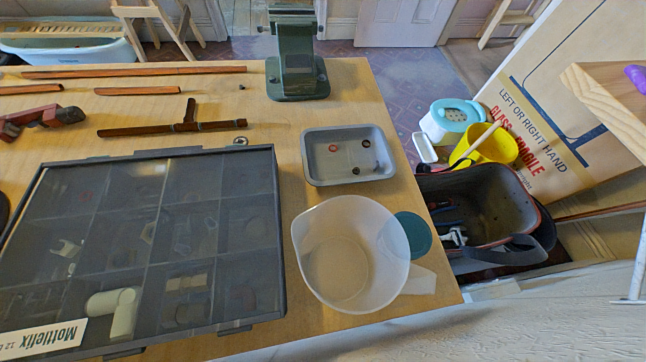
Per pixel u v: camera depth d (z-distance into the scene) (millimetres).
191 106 481
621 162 941
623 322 230
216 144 454
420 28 2016
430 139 1552
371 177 411
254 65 587
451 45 2250
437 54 2147
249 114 501
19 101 466
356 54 2034
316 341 483
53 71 496
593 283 515
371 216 405
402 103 1759
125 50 1585
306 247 368
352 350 340
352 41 2134
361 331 495
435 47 2206
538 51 1206
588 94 237
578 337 214
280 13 500
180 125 450
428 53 2143
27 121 435
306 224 387
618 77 238
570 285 555
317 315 322
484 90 1534
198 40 1827
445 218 963
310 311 324
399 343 326
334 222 394
